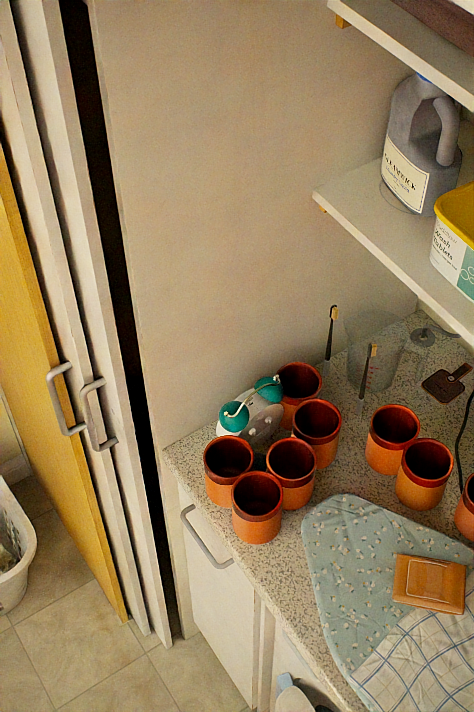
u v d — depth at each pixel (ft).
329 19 3.490
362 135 4.105
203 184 3.711
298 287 4.660
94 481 5.721
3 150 3.683
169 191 3.623
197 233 3.900
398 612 4.175
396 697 3.925
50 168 3.548
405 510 4.709
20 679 7.048
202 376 4.707
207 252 4.029
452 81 3.019
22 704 6.925
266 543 4.591
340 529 4.452
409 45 3.156
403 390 5.214
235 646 6.021
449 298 3.707
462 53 3.122
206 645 7.214
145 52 3.091
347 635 4.106
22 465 8.081
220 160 3.673
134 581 6.400
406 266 3.828
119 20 2.944
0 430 7.630
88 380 4.492
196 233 3.897
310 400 4.758
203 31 3.174
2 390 7.192
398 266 3.828
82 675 7.065
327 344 5.057
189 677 7.051
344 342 5.363
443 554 4.362
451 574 4.241
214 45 3.246
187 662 7.127
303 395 5.129
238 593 5.230
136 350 7.976
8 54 3.017
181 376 4.591
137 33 3.019
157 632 7.179
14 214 3.755
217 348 4.608
